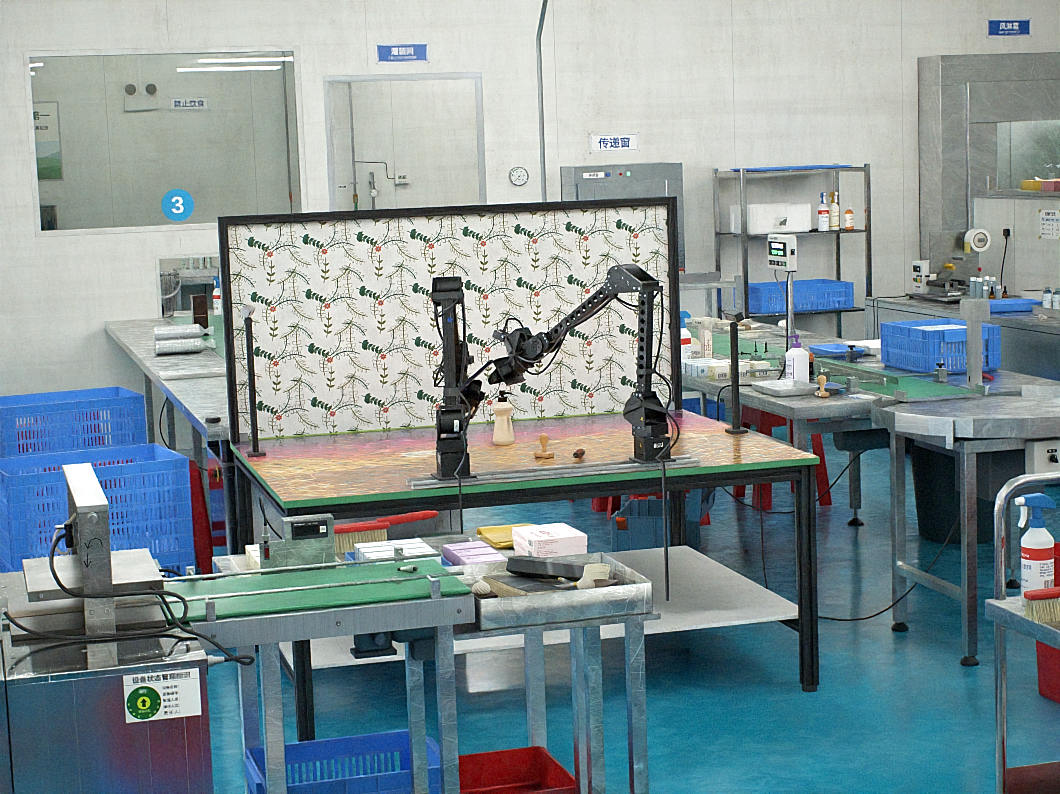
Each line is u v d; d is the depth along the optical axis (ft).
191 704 11.025
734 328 21.244
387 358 22.525
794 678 20.465
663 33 39.978
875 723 18.806
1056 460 20.358
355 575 12.846
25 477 21.773
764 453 19.960
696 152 40.460
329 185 38.438
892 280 42.000
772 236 24.458
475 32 38.909
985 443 20.430
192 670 11.004
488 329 22.801
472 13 38.850
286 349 22.207
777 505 30.061
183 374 27.339
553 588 12.781
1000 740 13.893
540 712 15.551
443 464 18.672
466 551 14.276
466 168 54.451
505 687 20.526
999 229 35.860
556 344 20.124
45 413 28.057
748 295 39.210
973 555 20.561
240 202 52.850
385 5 38.359
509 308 22.839
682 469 19.251
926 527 26.982
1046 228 34.298
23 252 37.008
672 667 21.064
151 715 10.958
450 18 38.740
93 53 36.932
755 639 22.108
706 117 40.435
